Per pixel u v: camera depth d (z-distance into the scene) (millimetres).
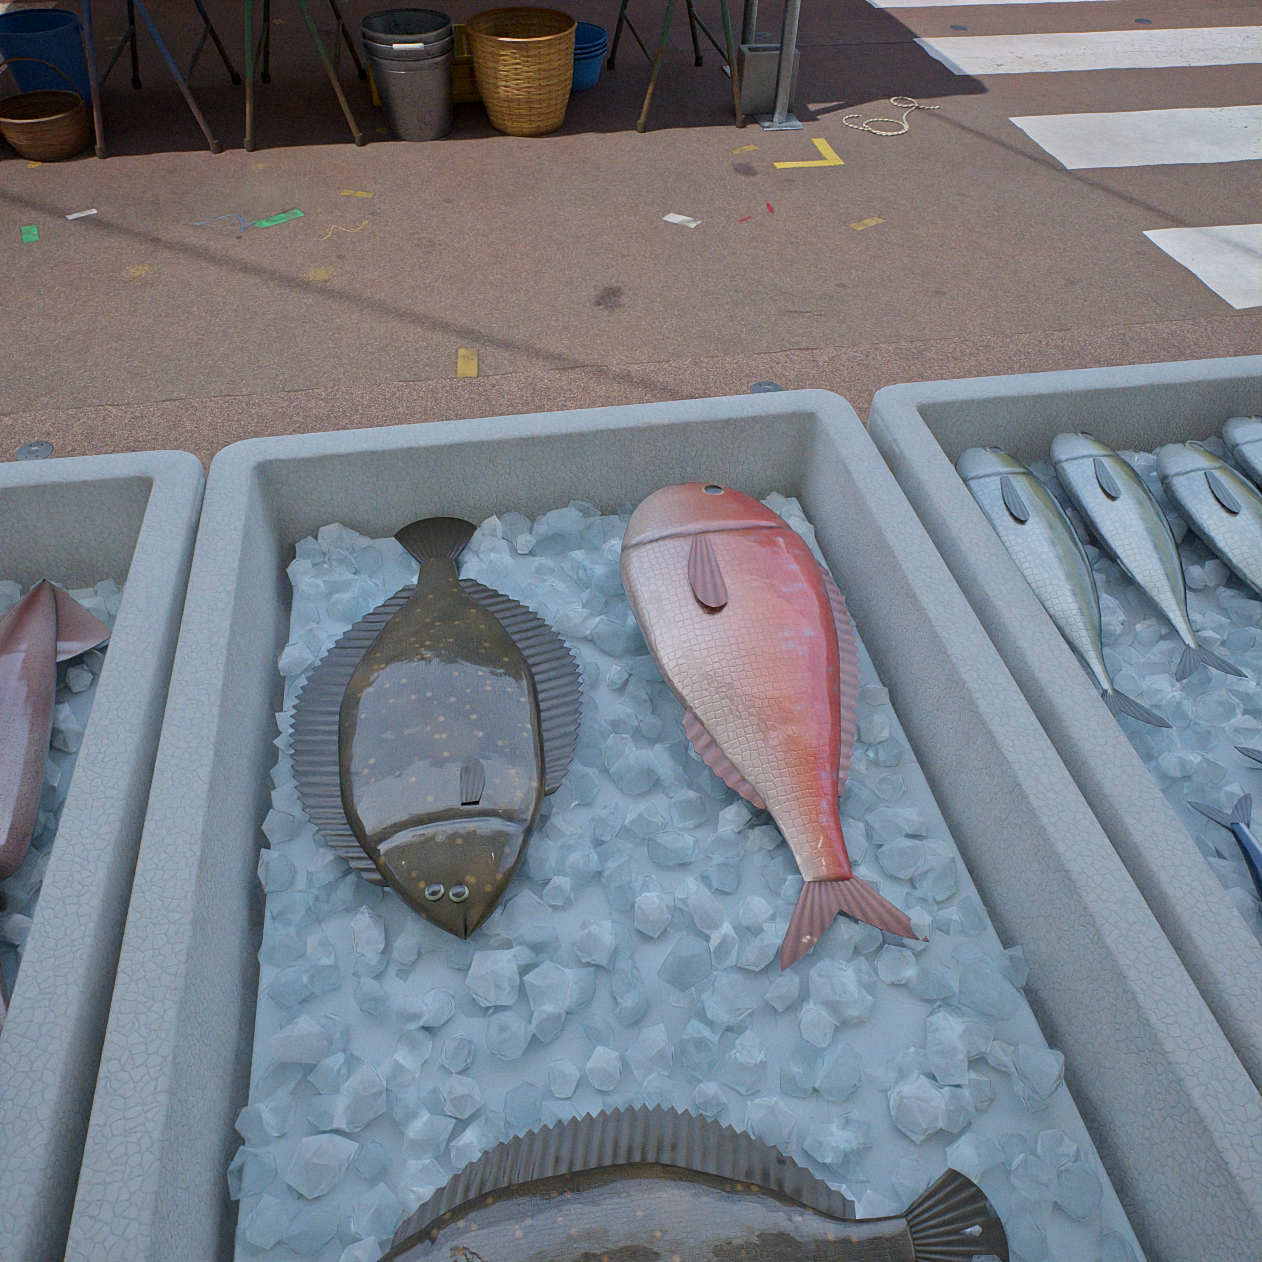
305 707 478
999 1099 377
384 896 432
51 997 340
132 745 415
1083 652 504
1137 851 391
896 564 507
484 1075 380
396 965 410
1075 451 599
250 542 522
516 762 444
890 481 548
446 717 455
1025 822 409
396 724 453
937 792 489
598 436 582
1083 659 504
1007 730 428
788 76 3216
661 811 464
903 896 436
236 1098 385
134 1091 319
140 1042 330
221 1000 383
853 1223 333
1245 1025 342
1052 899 395
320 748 460
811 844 431
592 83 3535
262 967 409
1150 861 385
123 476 542
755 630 487
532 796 436
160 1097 318
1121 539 552
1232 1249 313
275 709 521
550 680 492
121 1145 308
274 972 407
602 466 598
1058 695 442
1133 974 352
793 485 637
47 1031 332
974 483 577
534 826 432
